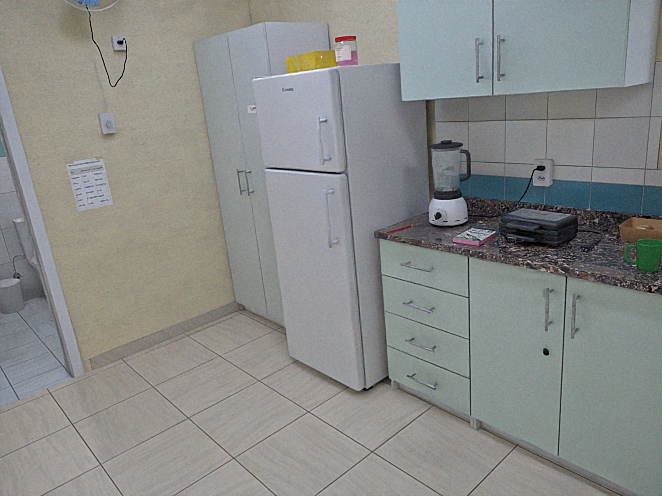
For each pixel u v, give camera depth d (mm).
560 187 2245
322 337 2714
